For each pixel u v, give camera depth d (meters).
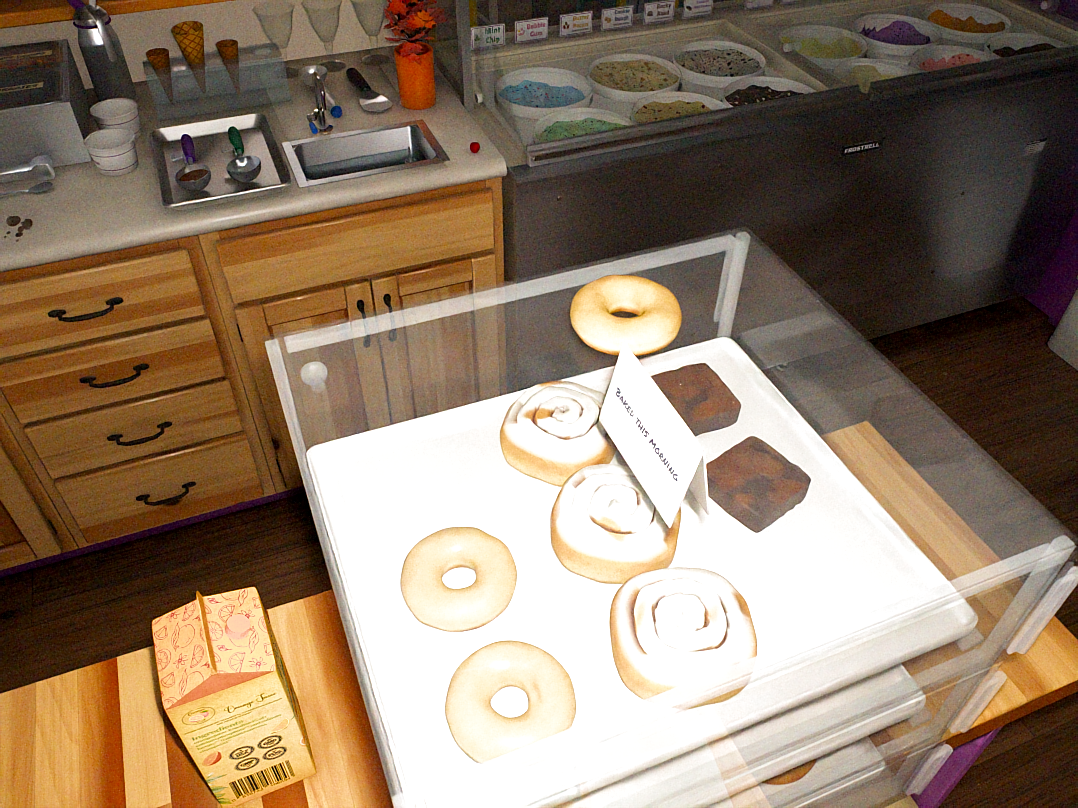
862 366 2.722
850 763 0.847
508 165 1.855
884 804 1.256
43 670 1.942
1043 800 1.756
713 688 0.597
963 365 2.731
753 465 0.756
